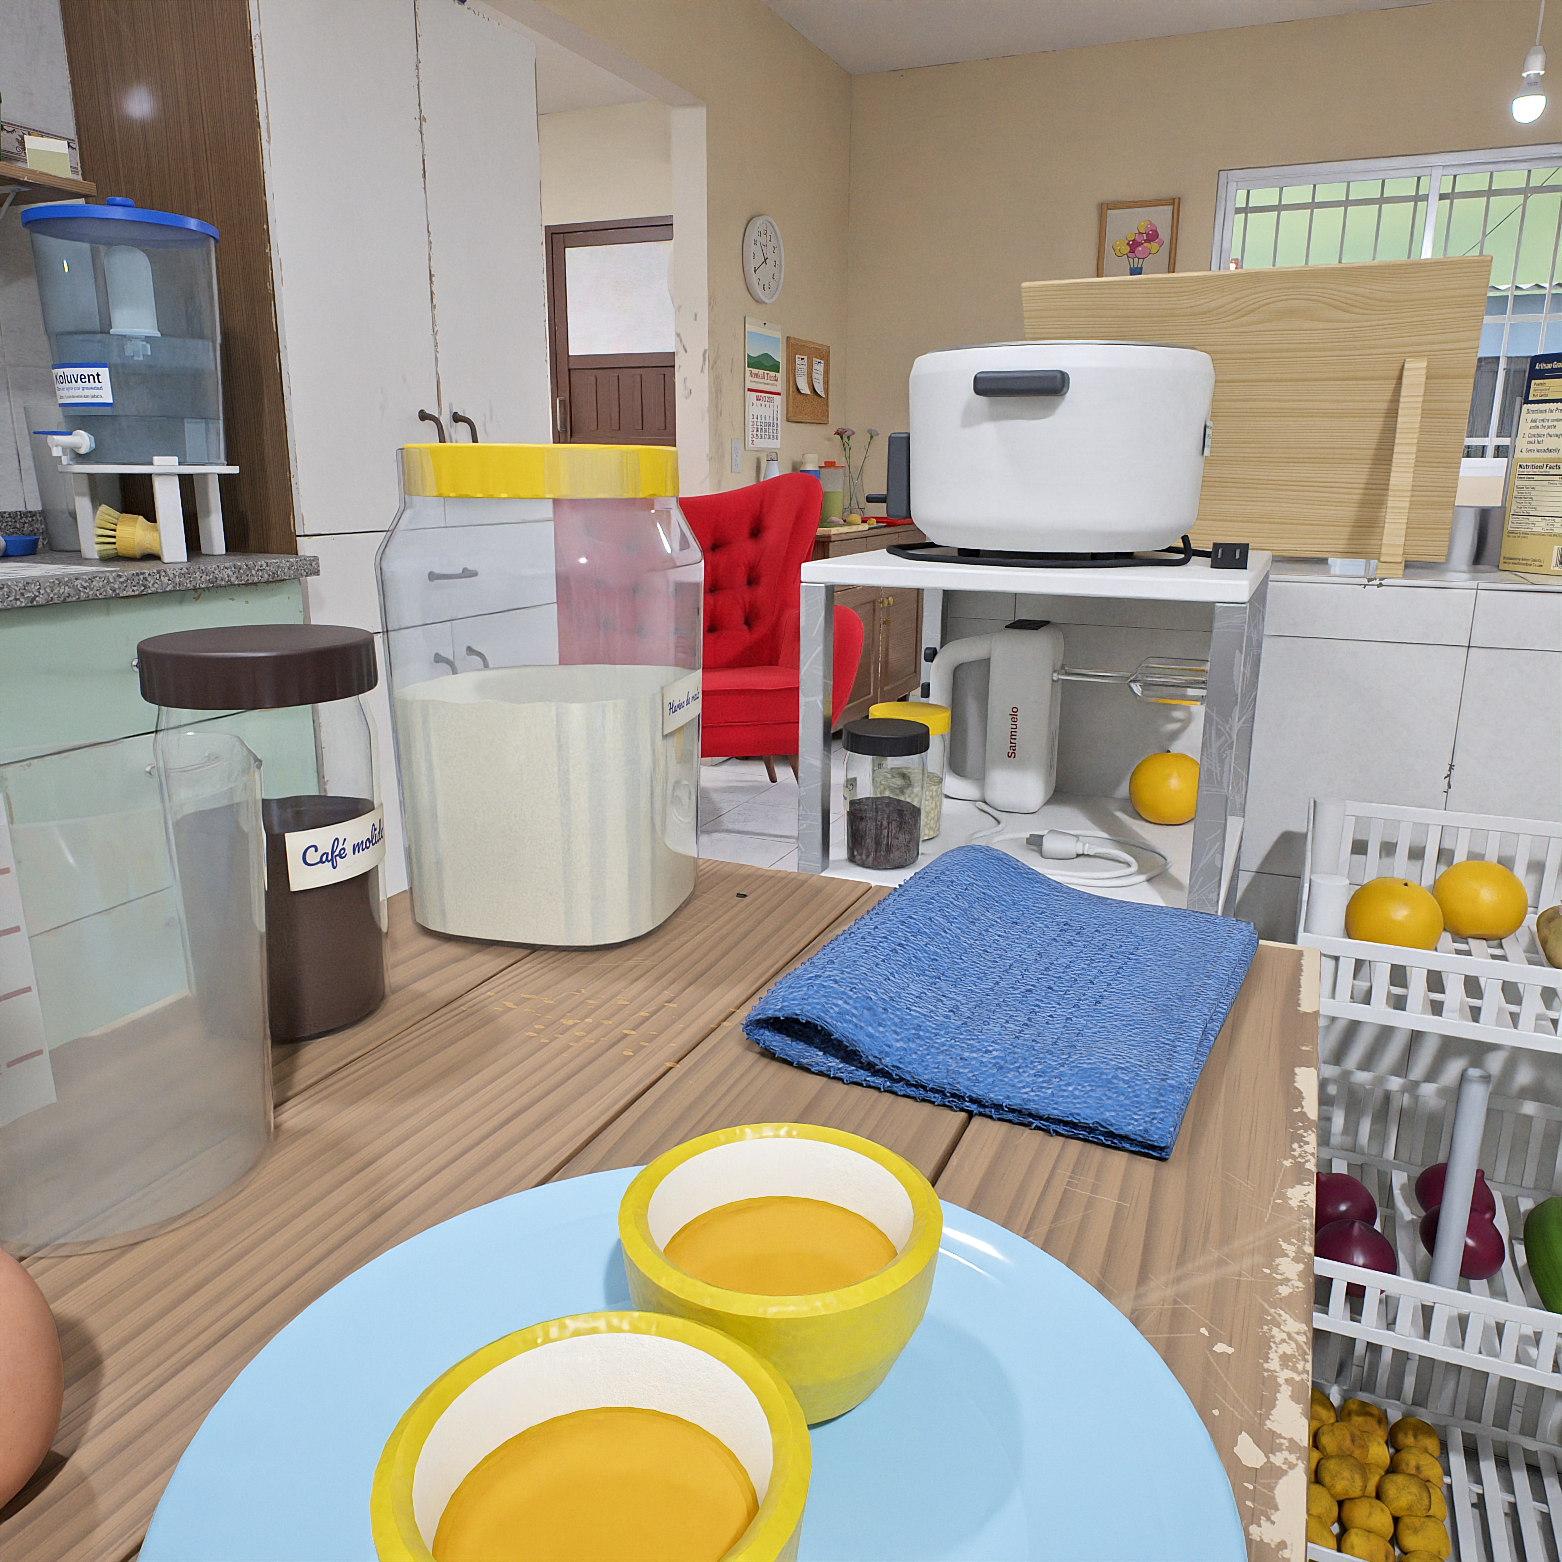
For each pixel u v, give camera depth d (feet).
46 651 4.897
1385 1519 3.567
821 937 1.707
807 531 12.357
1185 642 4.062
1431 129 13.307
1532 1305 4.087
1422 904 3.252
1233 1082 1.311
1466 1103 3.163
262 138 5.879
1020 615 4.256
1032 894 1.722
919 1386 0.839
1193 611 4.024
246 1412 0.767
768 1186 0.906
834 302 15.882
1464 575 3.896
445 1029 1.420
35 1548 0.738
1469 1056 3.993
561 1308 0.909
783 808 12.251
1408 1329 3.128
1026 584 2.988
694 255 12.696
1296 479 4.119
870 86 15.555
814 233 15.071
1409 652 3.801
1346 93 13.544
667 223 17.050
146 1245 1.025
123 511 6.793
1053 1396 0.810
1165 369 3.055
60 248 6.331
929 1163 1.154
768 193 13.792
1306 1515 0.773
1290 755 4.008
